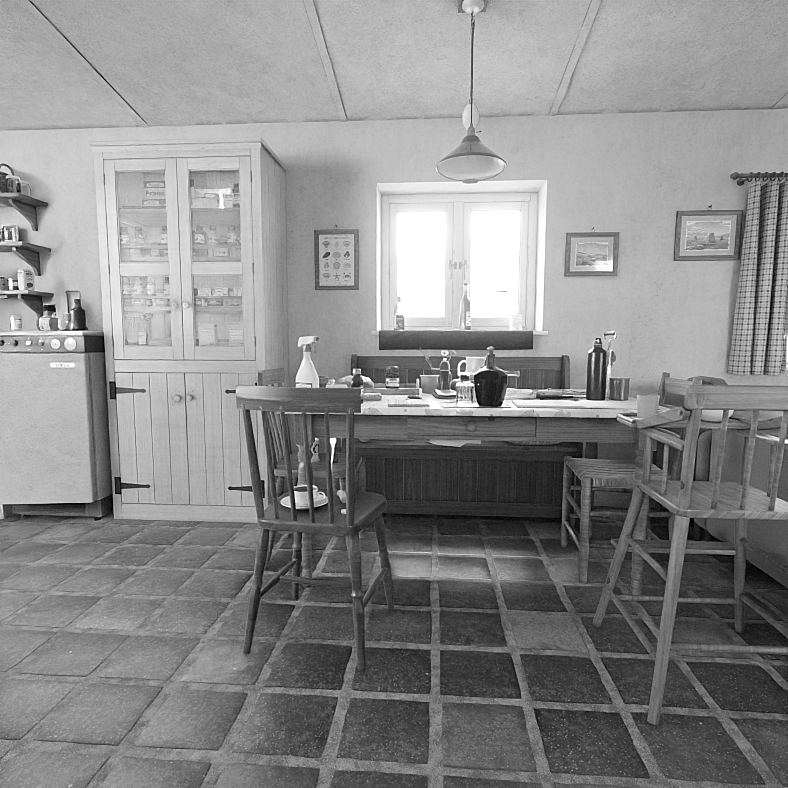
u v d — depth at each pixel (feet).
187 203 9.270
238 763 4.228
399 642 5.943
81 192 10.984
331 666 5.489
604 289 10.405
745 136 9.923
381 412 6.660
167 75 9.148
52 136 10.906
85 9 7.709
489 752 4.347
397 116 10.258
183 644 5.879
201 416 9.661
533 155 10.241
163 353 9.590
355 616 5.411
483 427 6.836
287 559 8.172
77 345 9.326
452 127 10.299
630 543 5.712
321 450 11.180
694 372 10.442
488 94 9.539
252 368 9.496
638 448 6.648
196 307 9.788
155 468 9.834
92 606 6.728
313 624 6.301
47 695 5.029
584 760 4.267
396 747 4.398
